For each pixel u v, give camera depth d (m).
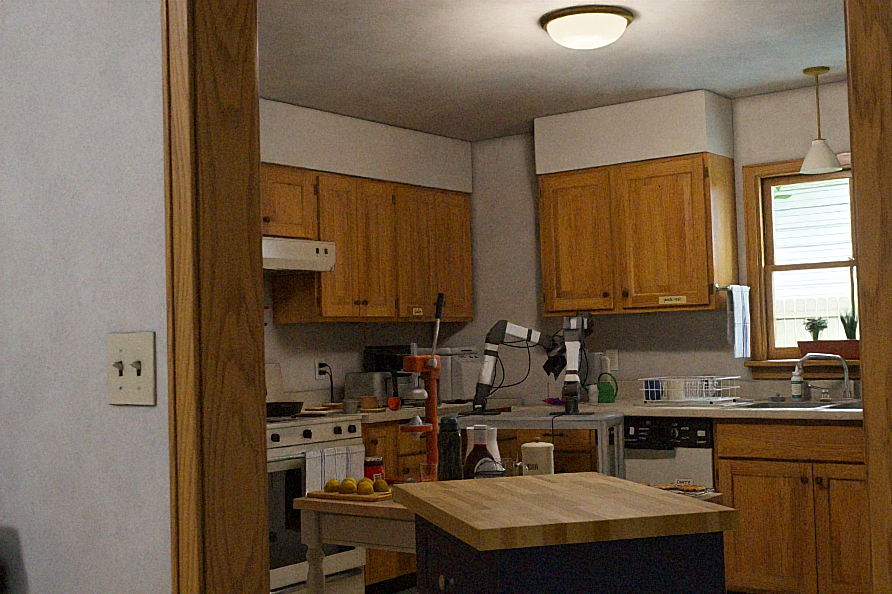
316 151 5.606
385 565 5.438
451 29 4.264
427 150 6.330
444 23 4.181
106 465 1.808
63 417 1.882
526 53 4.653
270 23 4.114
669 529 2.078
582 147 5.825
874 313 1.067
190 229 1.674
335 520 3.611
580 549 2.060
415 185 6.269
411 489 2.558
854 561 4.671
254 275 1.761
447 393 6.317
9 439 1.979
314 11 3.983
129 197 1.785
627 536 2.056
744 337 5.453
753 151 5.607
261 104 5.322
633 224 5.649
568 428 5.034
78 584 1.848
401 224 6.119
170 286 1.692
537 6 4.004
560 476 2.718
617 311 5.710
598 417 4.979
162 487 1.722
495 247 6.552
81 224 1.861
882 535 1.059
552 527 2.019
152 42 1.757
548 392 5.904
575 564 2.056
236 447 1.713
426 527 2.540
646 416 5.347
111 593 1.794
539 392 6.349
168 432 1.716
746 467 4.962
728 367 5.666
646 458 5.264
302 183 5.522
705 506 2.169
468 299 6.577
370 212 5.920
